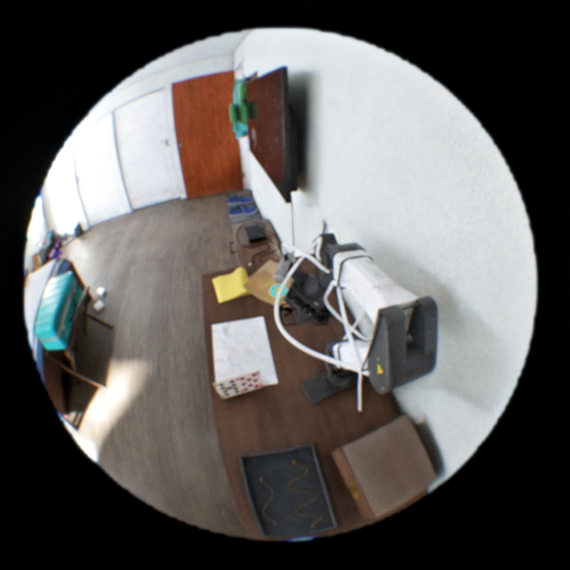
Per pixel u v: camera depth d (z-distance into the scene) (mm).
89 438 1000
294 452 493
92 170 2715
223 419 563
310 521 331
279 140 803
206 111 2665
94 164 2662
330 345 562
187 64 2038
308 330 765
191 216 3152
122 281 2256
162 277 2273
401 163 402
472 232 279
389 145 416
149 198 3519
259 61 1121
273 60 875
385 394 592
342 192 689
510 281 210
